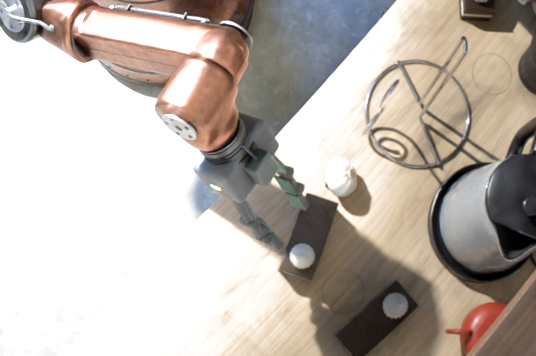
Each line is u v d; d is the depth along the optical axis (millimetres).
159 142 2145
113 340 1141
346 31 2108
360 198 1116
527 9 1133
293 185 1014
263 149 937
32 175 2206
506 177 866
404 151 1120
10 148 2249
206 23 937
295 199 1033
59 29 1088
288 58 2128
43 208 2166
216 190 956
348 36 2102
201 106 856
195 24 938
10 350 2054
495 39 1134
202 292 1132
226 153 907
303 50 2124
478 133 1096
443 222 1022
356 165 1134
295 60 2120
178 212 2067
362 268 1081
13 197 2198
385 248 1081
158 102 882
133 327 1141
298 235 1085
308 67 2104
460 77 1131
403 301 995
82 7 1081
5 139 2262
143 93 2203
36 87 2292
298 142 1169
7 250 2151
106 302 2035
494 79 1115
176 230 2053
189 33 931
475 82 1122
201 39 911
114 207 2116
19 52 2343
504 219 853
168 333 1124
